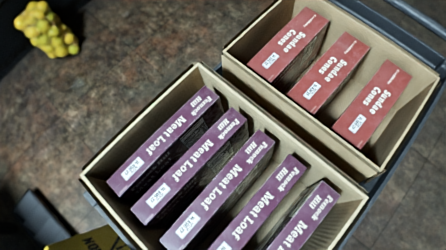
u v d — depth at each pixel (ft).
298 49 1.562
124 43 5.398
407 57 1.469
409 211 4.176
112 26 5.573
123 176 1.198
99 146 4.612
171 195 1.167
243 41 1.577
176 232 1.113
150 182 1.342
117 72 5.149
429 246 3.970
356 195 1.150
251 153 1.232
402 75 1.498
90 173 1.182
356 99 1.445
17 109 4.897
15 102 4.955
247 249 1.573
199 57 5.245
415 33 5.451
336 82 1.482
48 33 4.540
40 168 4.467
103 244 2.893
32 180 4.387
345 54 1.548
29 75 5.179
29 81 5.126
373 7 5.699
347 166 1.378
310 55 1.834
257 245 1.572
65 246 2.448
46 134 4.699
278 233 1.131
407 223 4.110
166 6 5.739
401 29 2.026
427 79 1.478
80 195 4.304
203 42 5.372
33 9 4.199
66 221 4.147
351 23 1.581
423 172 4.399
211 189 1.175
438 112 4.794
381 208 4.205
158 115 1.347
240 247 1.091
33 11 4.169
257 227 1.118
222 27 5.503
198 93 1.344
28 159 4.526
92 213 4.201
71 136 4.682
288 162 1.216
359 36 1.616
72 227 4.115
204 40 5.390
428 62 2.060
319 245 1.172
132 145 1.331
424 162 4.461
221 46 5.333
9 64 5.133
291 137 1.199
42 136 4.686
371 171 1.257
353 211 1.102
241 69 1.437
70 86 5.057
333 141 1.307
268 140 1.253
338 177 1.137
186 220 1.130
